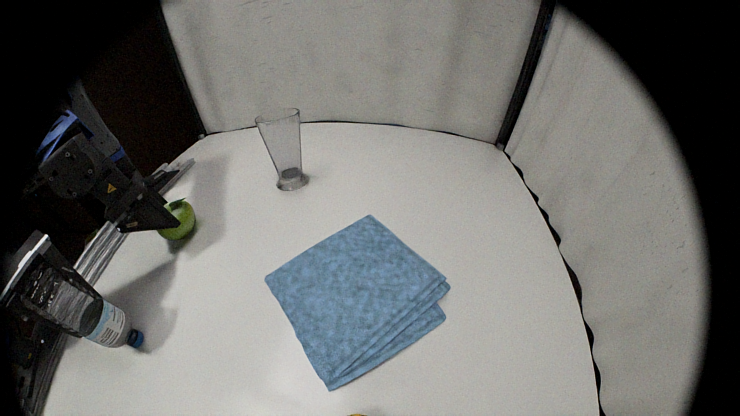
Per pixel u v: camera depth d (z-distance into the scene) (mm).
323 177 417
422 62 405
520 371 219
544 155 349
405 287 263
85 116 178
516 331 246
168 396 205
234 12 290
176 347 239
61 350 216
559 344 232
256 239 331
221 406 205
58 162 93
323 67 459
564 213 315
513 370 221
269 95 537
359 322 241
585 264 268
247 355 237
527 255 311
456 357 233
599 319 221
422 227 338
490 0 213
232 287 285
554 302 265
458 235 330
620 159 171
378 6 289
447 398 211
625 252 187
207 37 339
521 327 248
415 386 219
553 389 203
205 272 300
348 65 450
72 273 146
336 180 410
